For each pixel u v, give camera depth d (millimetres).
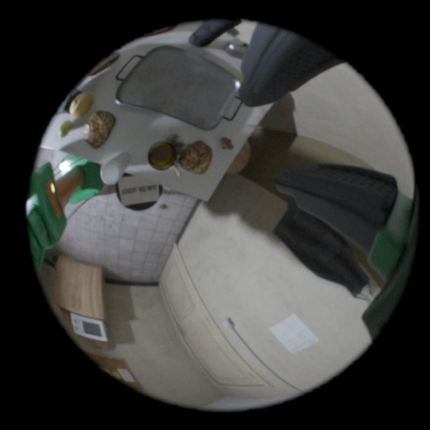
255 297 661
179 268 1346
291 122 594
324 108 286
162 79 164
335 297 340
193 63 157
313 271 450
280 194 720
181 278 1270
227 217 991
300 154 653
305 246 508
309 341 305
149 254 1408
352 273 306
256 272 711
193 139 346
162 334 1013
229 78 241
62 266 390
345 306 270
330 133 412
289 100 406
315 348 244
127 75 83
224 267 895
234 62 192
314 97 267
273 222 717
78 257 722
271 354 402
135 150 268
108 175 156
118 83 91
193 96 249
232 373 449
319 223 496
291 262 581
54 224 108
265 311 583
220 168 464
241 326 644
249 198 882
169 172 370
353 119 187
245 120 385
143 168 314
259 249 740
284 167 728
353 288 266
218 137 383
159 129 272
